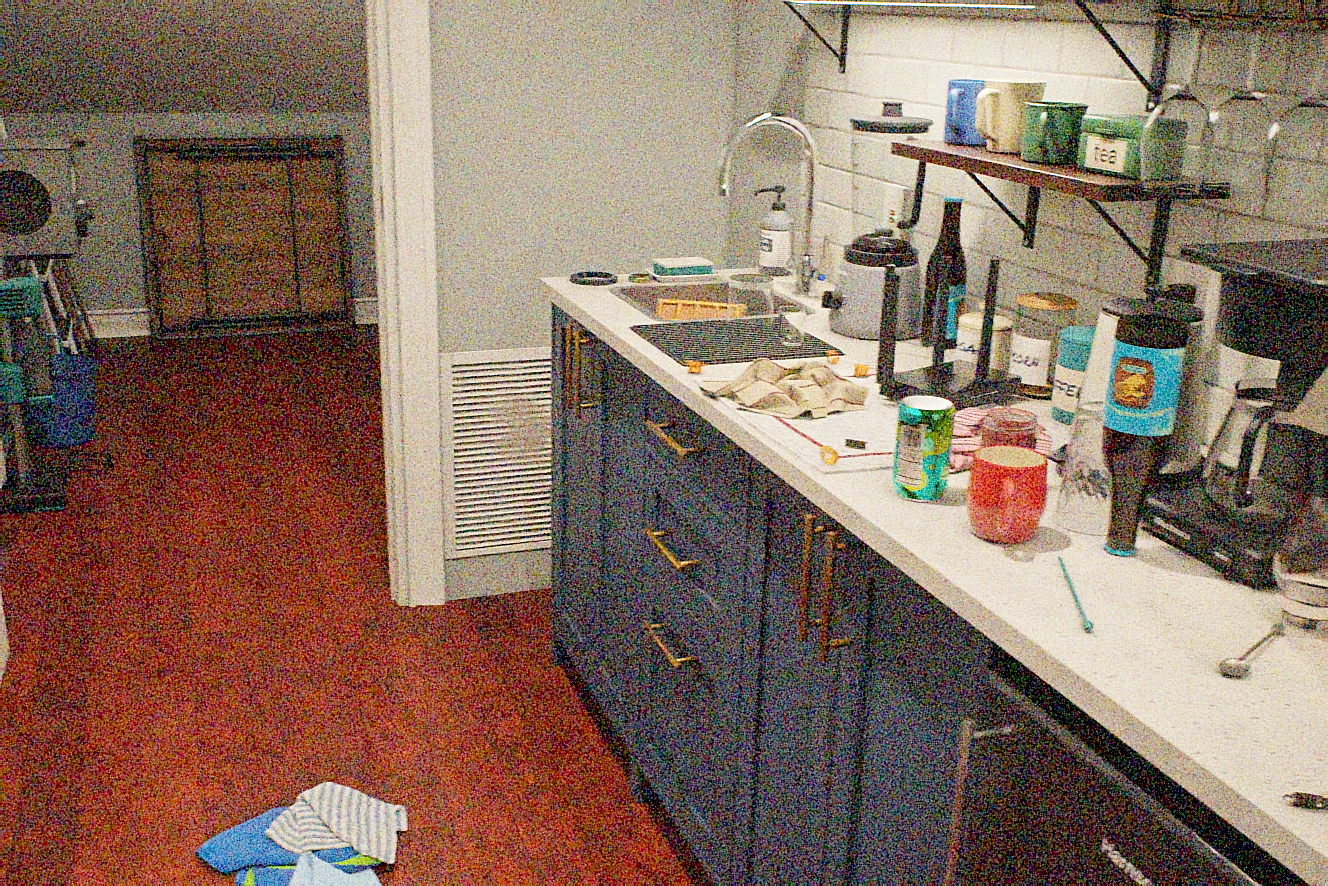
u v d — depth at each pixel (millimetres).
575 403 2545
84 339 5576
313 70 5512
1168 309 1579
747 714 1979
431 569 3318
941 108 2368
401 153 2996
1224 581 1377
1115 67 1930
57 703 2840
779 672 1875
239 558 3589
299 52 5362
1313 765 1042
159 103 5563
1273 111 1664
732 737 2039
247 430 4633
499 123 3052
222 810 2486
